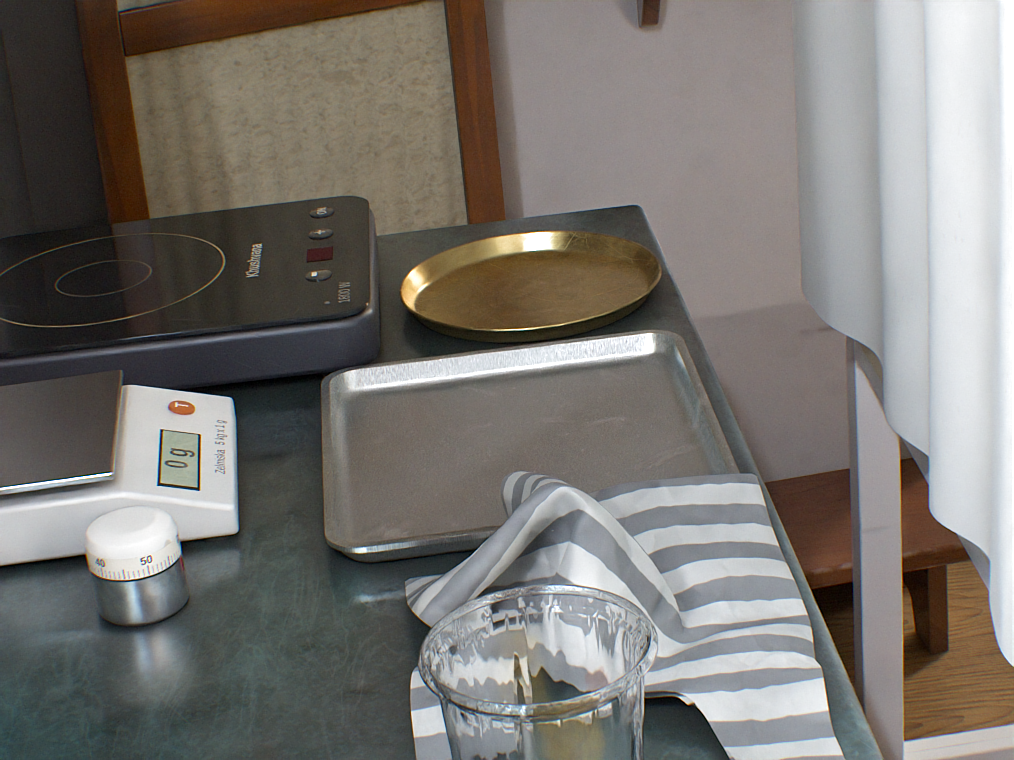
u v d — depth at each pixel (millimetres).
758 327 2872
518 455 1575
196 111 2407
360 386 1699
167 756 1252
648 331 1712
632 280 1863
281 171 2465
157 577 1387
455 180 2545
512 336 1758
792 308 2866
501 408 1651
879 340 1832
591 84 2722
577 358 1708
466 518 1492
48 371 1697
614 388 1665
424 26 2461
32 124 2671
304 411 1683
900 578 2109
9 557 1477
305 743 1254
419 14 2456
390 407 1672
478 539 1440
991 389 1444
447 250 1926
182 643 1372
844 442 2949
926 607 2779
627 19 2694
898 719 2173
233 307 1732
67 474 1470
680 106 2744
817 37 1809
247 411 1693
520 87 2715
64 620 1412
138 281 1808
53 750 1267
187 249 1868
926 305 1614
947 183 1447
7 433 1543
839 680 1262
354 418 1660
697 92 2739
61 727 1290
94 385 1608
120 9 2335
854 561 2131
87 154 2693
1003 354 1319
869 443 2048
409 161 2511
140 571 1380
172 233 1910
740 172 2786
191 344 1698
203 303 1746
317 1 2399
